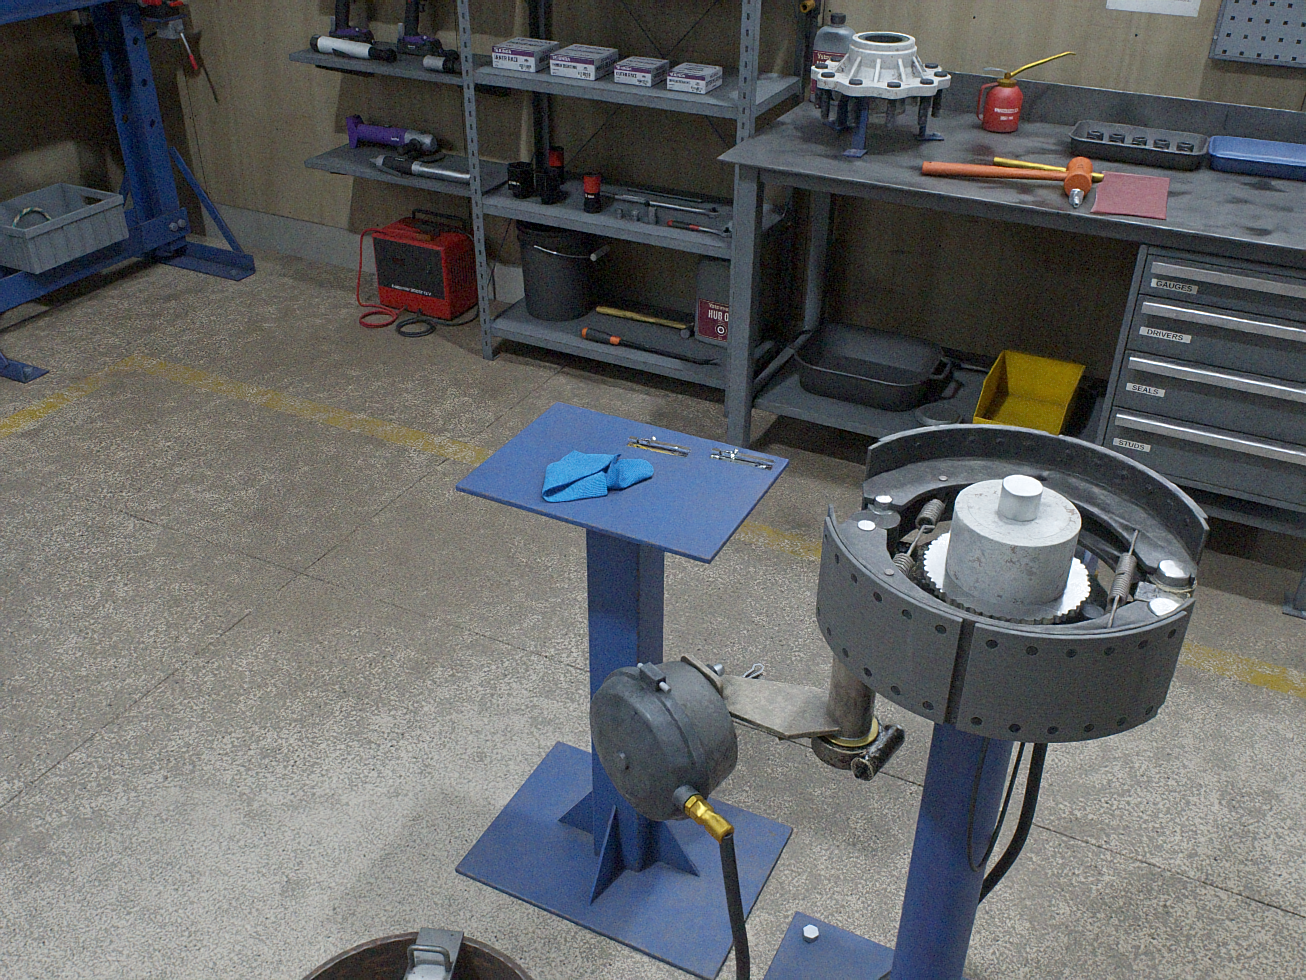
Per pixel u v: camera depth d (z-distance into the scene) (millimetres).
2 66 4267
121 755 2385
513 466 1779
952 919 1491
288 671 2601
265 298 4299
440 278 4057
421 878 2136
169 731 2443
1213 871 2165
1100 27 3028
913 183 2724
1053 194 2668
